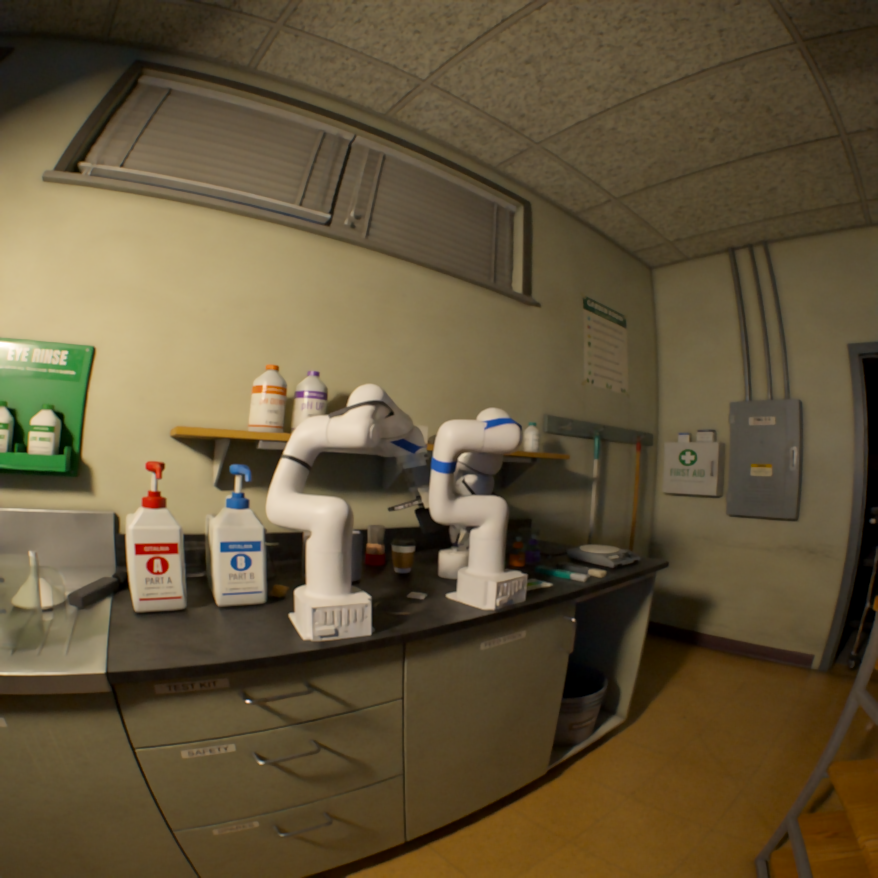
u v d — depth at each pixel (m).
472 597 0.923
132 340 0.948
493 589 0.897
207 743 0.506
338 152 1.333
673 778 1.073
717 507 2.361
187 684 0.505
